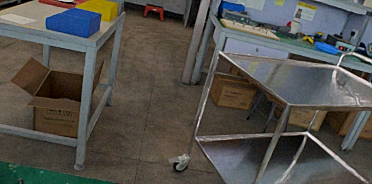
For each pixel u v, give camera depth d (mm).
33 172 468
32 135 1460
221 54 1425
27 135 1459
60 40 1261
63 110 1674
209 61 3880
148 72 3029
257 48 2049
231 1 2633
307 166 1660
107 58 3114
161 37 4413
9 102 1944
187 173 1738
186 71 2911
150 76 2945
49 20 1255
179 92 2761
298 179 1524
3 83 2145
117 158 1709
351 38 2626
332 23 2737
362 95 1414
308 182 1519
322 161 1749
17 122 1773
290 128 2624
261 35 2017
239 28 2018
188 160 1701
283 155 1710
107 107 2204
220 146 1642
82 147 1491
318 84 1392
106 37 1494
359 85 1586
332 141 2585
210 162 1477
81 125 1437
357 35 2546
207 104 2669
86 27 1262
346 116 2668
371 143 2746
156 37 4346
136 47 3689
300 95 1178
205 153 1526
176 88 2829
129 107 2284
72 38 1257
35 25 1282
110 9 1598
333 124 2827
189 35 4962
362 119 2322
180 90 2808
